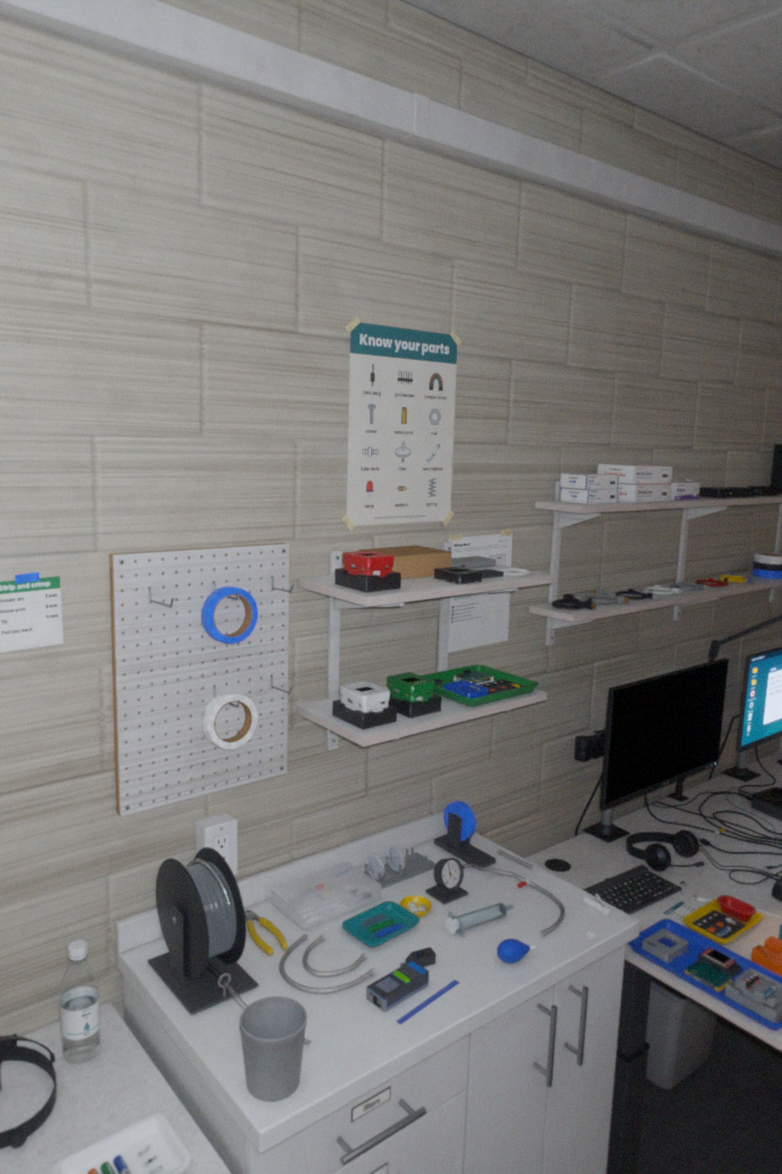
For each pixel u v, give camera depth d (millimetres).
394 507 1881
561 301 2119
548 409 2149
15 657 1418
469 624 2088
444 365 1909
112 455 1469
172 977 1529
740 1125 2339
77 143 1356
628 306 2287
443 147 1778
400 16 1698
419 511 1929
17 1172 1246
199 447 1568
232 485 1623
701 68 1962
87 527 1461
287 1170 1293
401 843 2035
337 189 1668
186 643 1586
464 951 1648
